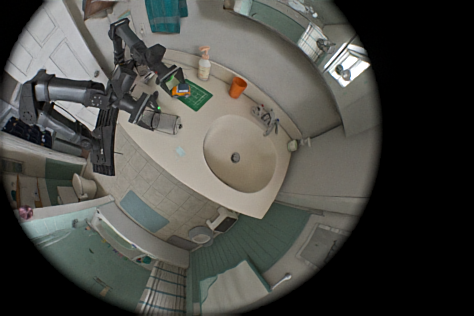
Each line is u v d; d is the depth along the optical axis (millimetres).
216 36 275
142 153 1174
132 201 920
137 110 265
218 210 880
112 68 830
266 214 423
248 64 312
